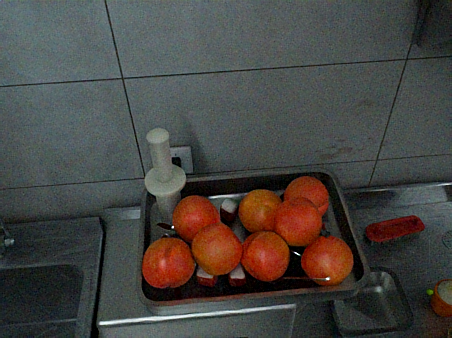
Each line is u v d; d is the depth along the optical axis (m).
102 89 0.947
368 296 1.094
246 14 0.857
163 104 0.989
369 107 1.049
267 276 0.724
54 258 1.199
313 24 0.885
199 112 1.014
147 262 0.702
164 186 0.769
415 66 0.979
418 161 1.198
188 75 0.942
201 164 1.132
